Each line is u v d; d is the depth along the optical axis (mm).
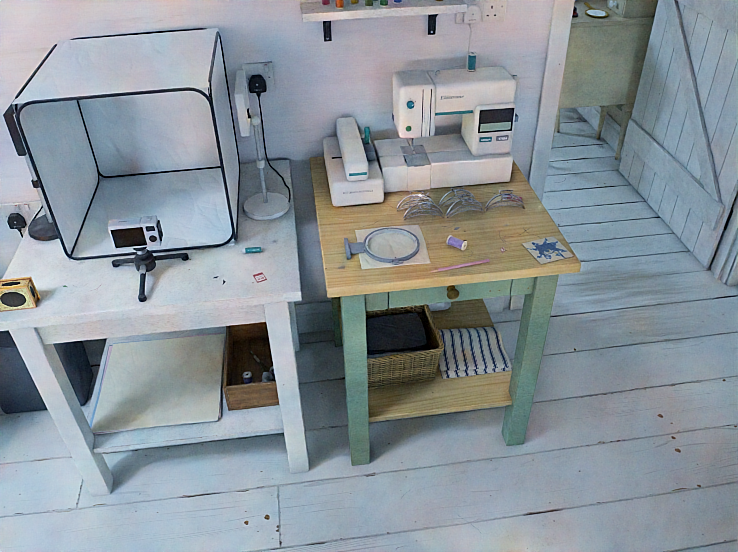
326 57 1861
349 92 1935
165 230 1715
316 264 2311
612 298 2596
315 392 2243
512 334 2446
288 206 1783
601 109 3584
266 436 2098
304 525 1846
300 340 2447
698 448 2016
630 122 3180
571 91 3196
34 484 1967
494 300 2507
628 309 2541
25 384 2105
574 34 3017
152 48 1630
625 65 3146
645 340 2403
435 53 1896
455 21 1839
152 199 1842
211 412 1908
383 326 2001
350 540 1807
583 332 2445
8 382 2089
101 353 2410
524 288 1657
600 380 2253
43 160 1507
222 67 1760
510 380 1932
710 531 1793
